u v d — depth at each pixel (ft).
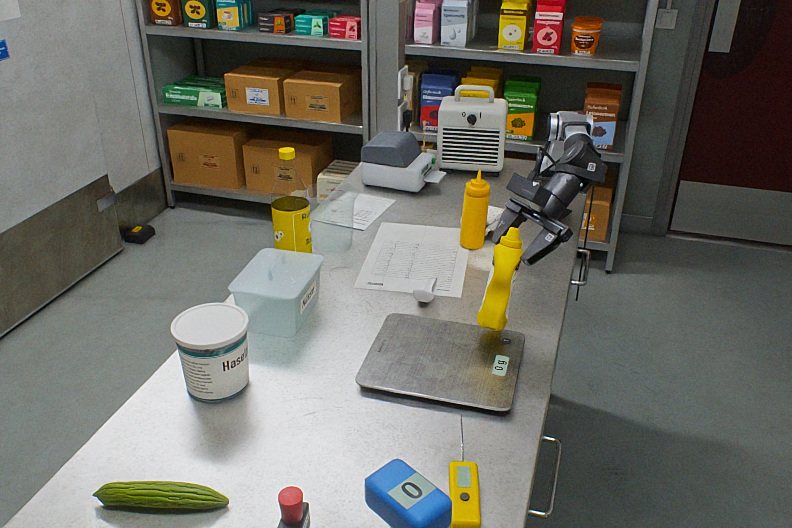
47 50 9.533
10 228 9.373
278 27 11.043
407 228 6.025
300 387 4.181
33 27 9.250
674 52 10.956
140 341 9.519
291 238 5.112
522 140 10.755
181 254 11.657
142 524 3.304
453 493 3.396
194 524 3.306
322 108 11.406
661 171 11.846
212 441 3.783
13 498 7.147
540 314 4.882
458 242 5.806
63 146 10.076
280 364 4.372
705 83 11.198
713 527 6.891
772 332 9.805
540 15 9.805
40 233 9.896
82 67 10.204
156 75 12.326
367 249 5.695
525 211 4.537
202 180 12.804
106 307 10.245
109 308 10.223
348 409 4.014
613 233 10.847
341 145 13.387
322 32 10.933
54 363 9.087
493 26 11.576
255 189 12.643
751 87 11.029
